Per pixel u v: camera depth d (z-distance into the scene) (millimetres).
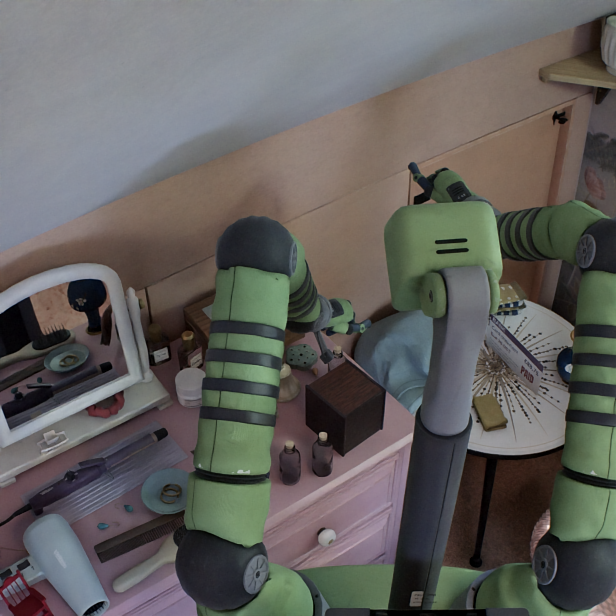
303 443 1747
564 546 1064
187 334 1831
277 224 1125
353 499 1760
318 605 1246
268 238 1104
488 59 1961
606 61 2019
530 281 2752
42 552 1551
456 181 1512
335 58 1120
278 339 1123
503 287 2353
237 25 723
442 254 696
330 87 1399
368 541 1919
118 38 610
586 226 1082
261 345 1110
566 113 2281
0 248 1551
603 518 1034
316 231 2029
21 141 800
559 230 1133
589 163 2413
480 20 1291
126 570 1602
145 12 575
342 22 894
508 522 2479
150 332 1855
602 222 1046
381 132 1935
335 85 1399
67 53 591
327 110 1741
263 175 1836
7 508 1722
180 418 1825
